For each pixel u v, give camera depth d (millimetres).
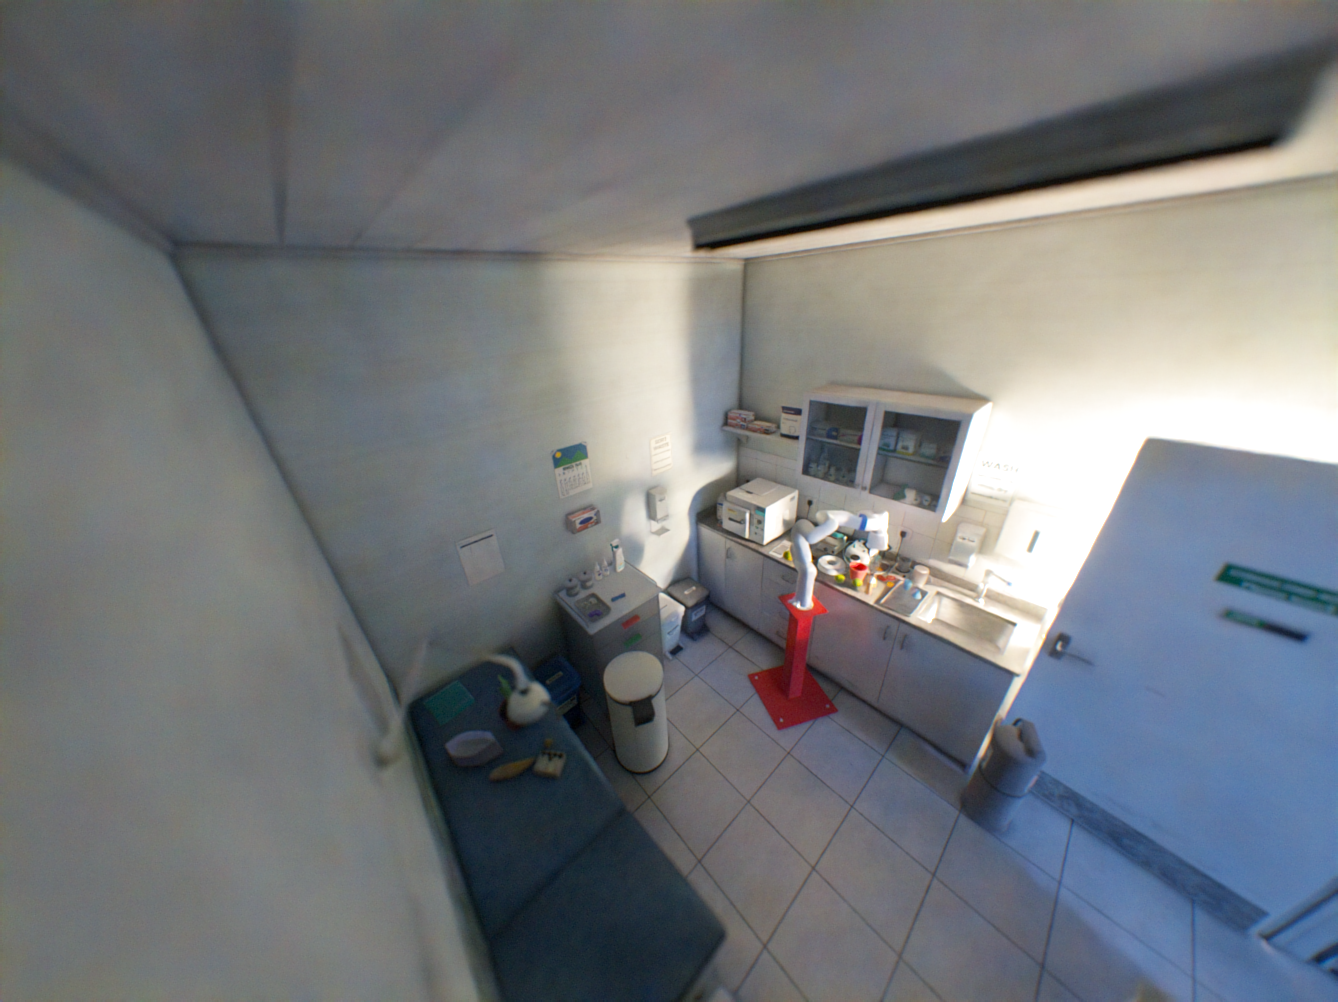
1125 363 1731
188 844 334
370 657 1855
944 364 2218
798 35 438
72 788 260
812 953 1757
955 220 1759
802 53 472
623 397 2583
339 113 543
